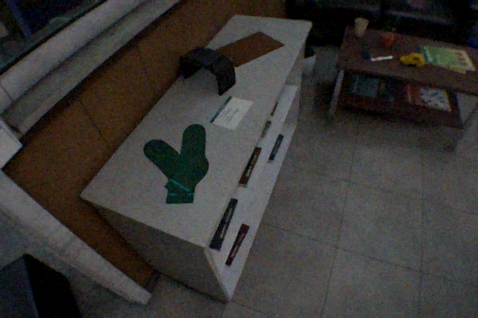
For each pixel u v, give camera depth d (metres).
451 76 1.330
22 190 0.552
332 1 2.067
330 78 2.124
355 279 1.183
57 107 0.600
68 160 0.668
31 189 0.586
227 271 1.179
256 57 1.065
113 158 0.796
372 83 1.756
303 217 1.402
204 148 0.778
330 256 1.262
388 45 1.538
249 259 1.291
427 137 1.657
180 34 0.981
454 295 1.075
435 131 1.683
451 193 1.393
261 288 1.202
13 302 0.894
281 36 1.162
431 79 1.325
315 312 1.116
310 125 1.817
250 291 1.198
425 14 1.848
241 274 1.250
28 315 0.863
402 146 1.632
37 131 0.566
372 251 1.253
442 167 1.504
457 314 1.023
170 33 0.926
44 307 0.928
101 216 0.828
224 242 0.961
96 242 0.830
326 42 2.480
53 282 1.112
